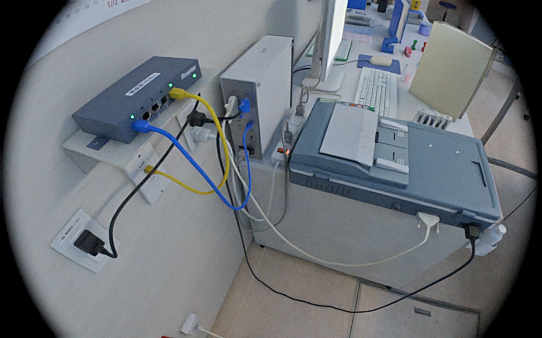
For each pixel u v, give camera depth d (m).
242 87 0.546
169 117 0.296
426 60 0.836
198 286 0.800
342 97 0.956
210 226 0.774
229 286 1.148
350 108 0.679
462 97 0.765
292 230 1.009
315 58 0.963
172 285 0.633
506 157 1.659
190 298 0.761
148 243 0.498
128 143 0.264
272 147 0.778
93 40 0.276
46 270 0.283
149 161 0.426
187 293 0.732
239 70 0.561
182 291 0.697
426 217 0.540
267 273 1.206
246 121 0.625
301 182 0.648
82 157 0.306
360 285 1.142
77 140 0.277
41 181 0.261
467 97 0.748
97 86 0.304
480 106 2.119
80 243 0.314
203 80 0.355
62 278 0.312
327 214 0.816
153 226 0.501
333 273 1.191
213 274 0.906
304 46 1.330
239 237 1.100
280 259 1.251
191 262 0.709
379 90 0.939
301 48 1.279
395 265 0.921
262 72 0.549
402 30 1.286
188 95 0.301
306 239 1.026
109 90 0.296
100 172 0.346
